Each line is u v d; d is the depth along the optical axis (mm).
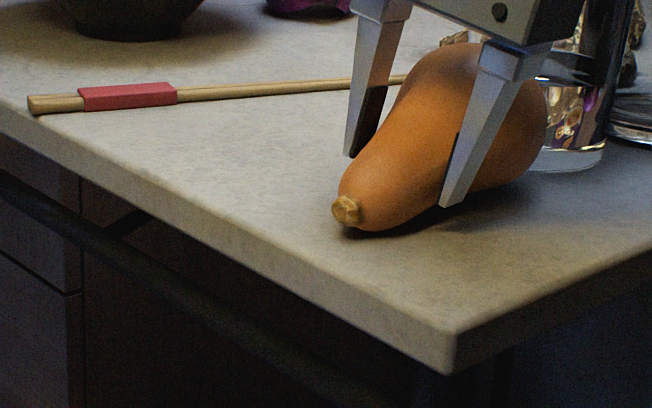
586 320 1420
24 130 617
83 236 644
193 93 639
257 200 518
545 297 456
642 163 592
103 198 1046
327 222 500
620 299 1376
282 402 1306
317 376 521
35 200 680
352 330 1351
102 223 1054
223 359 1219
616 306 1382
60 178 1010
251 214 503
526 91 513
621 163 591
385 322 445
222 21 810
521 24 435
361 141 511
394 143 490
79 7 725
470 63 511
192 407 1210
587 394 1444
